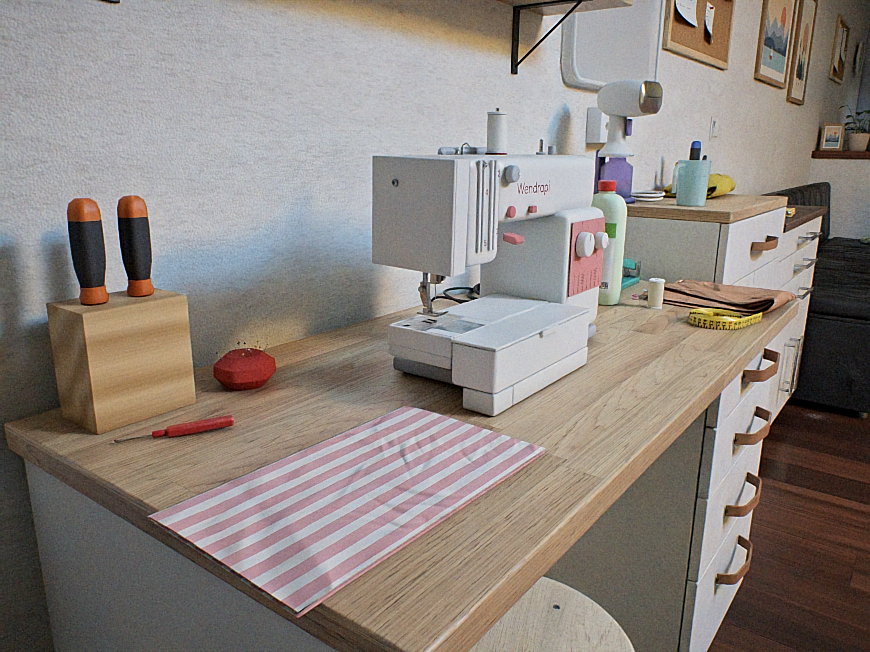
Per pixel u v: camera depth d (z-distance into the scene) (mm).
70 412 696
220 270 898
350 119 1045
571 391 802
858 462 2280
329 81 998
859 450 2371
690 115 2351
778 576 1664
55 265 728
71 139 720
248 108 893
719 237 1406
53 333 683
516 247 935
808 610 1542
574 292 924
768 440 2446
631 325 1106
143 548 581
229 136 876
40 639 780
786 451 2358
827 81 4523
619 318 1151
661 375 862
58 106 705
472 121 1307
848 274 3110
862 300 2572
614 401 772
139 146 782
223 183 880
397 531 497
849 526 1890
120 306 670
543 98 1513
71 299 698
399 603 426
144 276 710
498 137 883
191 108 827
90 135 736
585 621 823
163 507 536
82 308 660
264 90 909
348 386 811
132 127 772
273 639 485
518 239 777
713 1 2322
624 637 796
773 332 1130
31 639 771
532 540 496
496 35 1326
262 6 885
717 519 1151
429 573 456
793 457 2312
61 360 684
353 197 1077
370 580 448
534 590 879
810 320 2667
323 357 922
